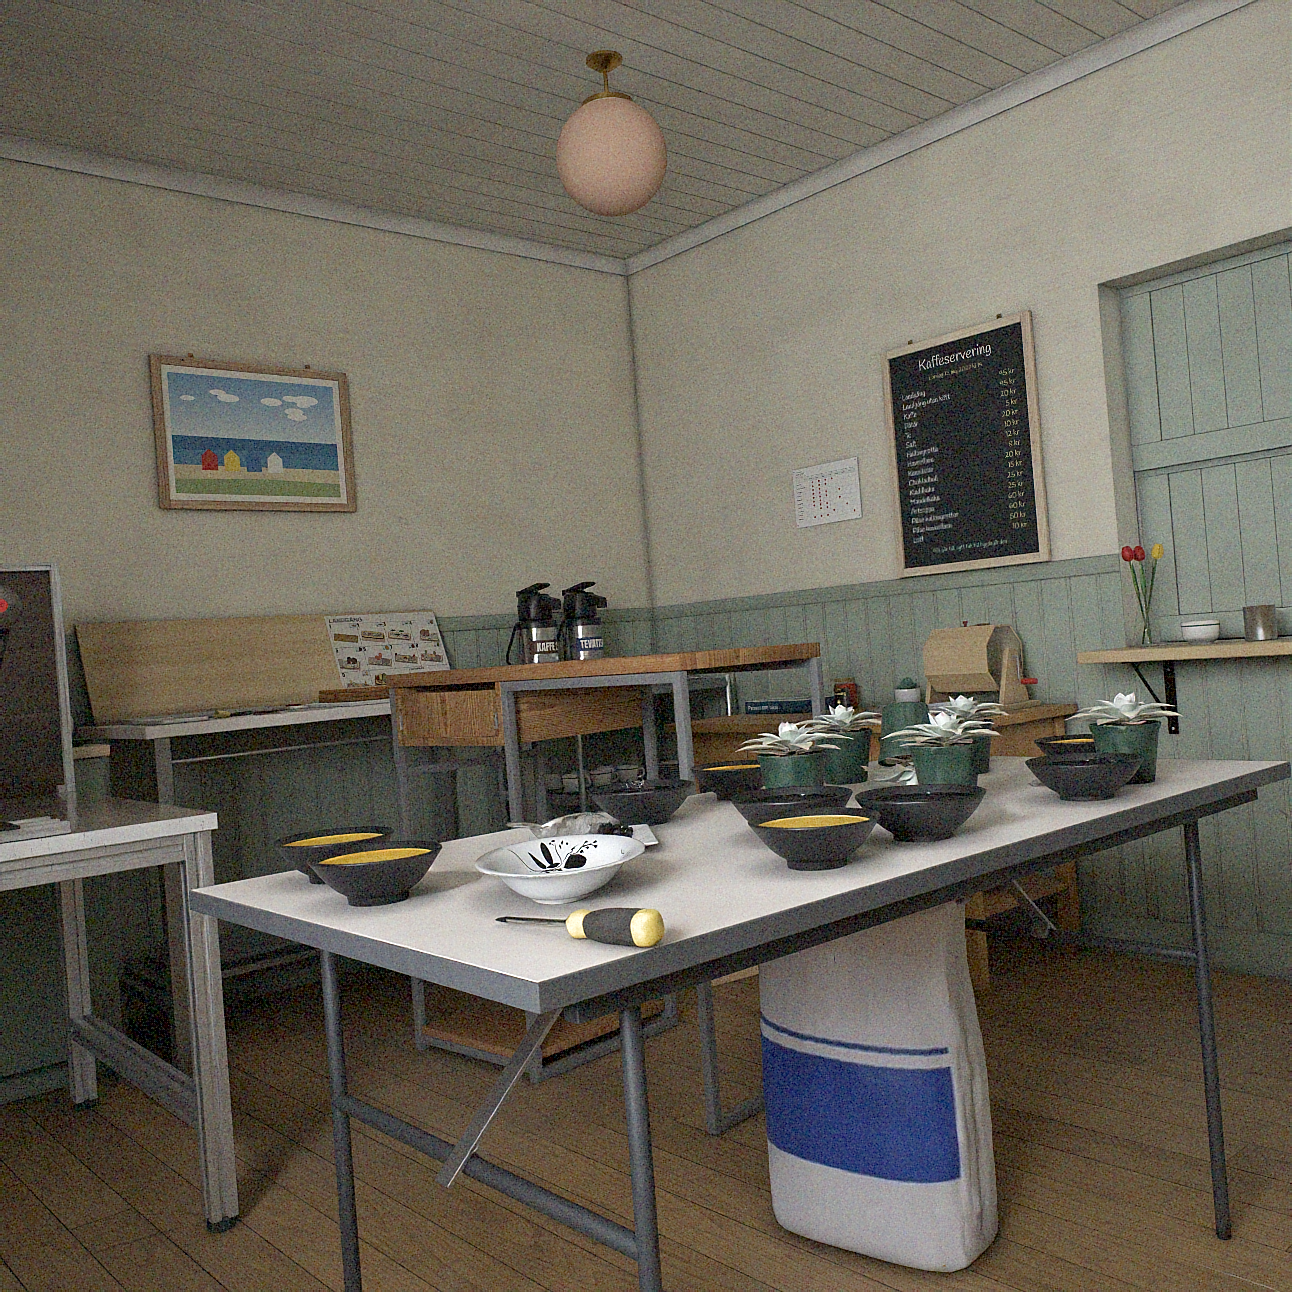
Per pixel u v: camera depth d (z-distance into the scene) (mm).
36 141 3502
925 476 3966
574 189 3233
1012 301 3709
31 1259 2160
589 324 4893
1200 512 3464
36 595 2961
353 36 3067
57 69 3118
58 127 3437
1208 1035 1917
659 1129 2527
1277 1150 2213
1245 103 3171
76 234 3612
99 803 2596
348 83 3313
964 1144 1879
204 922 2231
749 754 3879
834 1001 1942
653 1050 3026
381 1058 3127
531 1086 2838
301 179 3927
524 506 4629
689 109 3633
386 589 4222
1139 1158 2222
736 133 3830
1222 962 3322
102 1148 2658
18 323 3493
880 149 4013
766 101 3618
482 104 3496
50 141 3520
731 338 4609
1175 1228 1962
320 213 4127
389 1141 2574
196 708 3637
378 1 2915
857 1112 1909
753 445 4552
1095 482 3537
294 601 3996
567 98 3504
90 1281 2063
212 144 3621
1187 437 3454
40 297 3536
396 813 4195
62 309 3574
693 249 4739
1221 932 3321
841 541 4259
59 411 3552
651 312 4940
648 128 3174
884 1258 1914
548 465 4716
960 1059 1893
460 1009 3514
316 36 3054
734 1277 1915
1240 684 3254
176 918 3125
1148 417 3537
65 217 3594
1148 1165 2192
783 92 3568
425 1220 2194
